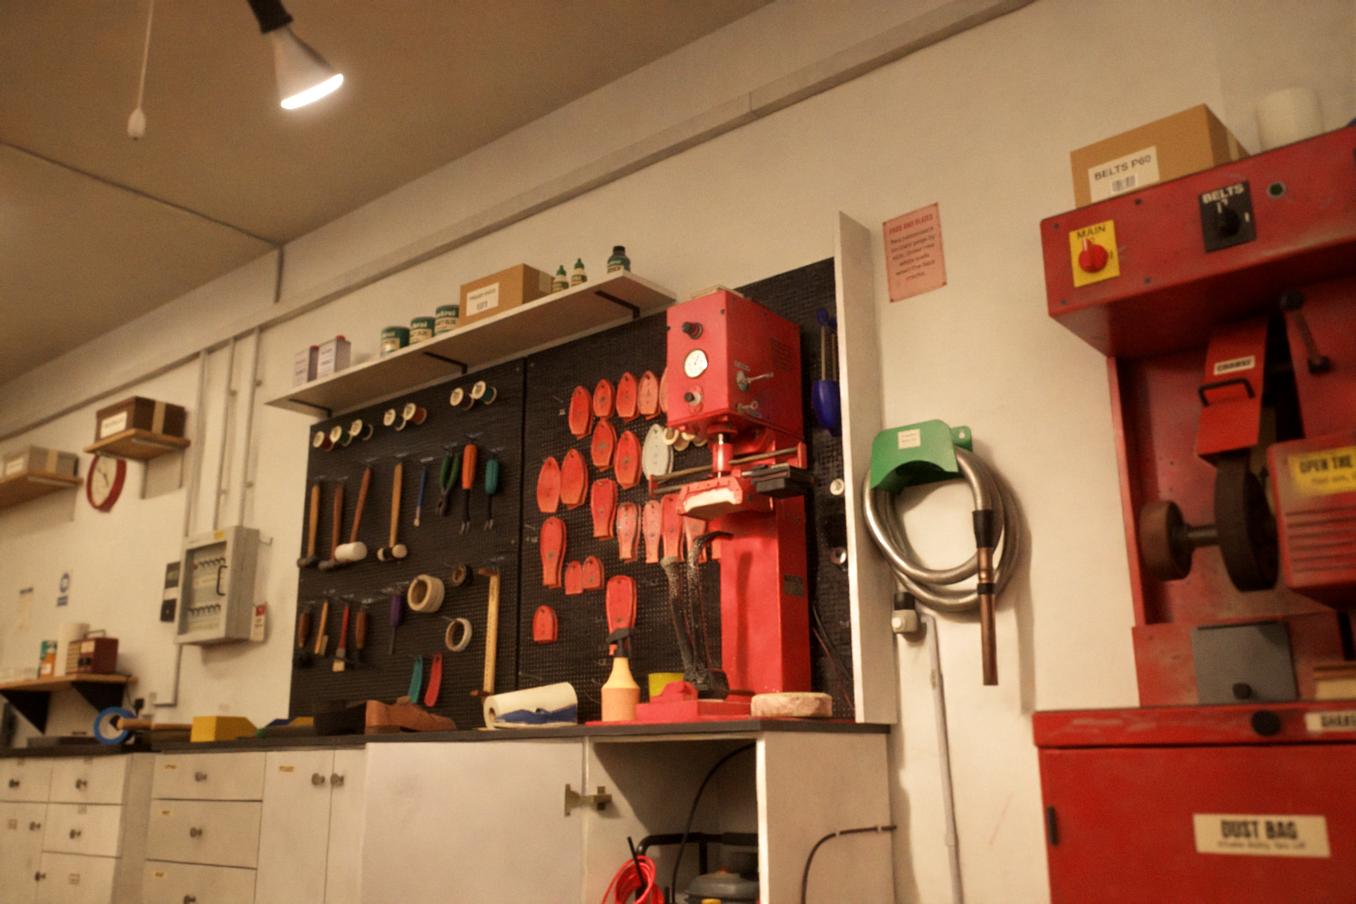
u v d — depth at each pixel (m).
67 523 5.320
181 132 3.738
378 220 4.157
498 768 2.274
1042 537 2.359
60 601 5.201
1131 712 1.562
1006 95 2.614
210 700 4.247
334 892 2.821
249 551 4.210
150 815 3.435
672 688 2.328
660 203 3.255
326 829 2.889
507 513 3.365
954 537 2.484
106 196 4.149
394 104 3.593
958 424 2.530
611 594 3.016
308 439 4.169
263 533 4.239
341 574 3.829
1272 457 1.669
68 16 3.157
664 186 3.258
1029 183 2.534
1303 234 1.743
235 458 4.471
